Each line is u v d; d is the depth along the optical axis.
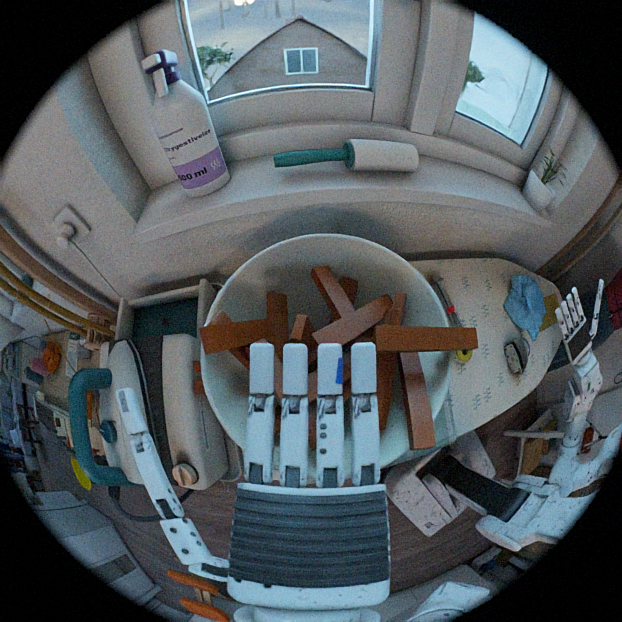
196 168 0.219
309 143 0.285
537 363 0.324
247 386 0.197
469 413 0.311
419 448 0.120
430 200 0.281
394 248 0.462
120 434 0.180
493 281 0.407
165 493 0.068
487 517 0.234
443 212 0.346
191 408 0.262
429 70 0.125
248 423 0.110
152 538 0.650
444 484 0.540
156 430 0.236
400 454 0.133
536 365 0.323
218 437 0.312
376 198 0.280
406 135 0.263
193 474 0.211
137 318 0.414
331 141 0.284
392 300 0.216
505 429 0.973
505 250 0.481
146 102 0.129
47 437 0.779
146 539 0.621
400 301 0.191
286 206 0.282
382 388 0.156
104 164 0.152
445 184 0.271
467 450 0.682
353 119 0.264
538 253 0.491
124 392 0.092
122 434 0.181
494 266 0.422
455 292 0.399
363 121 0.262
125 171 0.206
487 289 0.400
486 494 0.326
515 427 0.959
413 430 0.129
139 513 0.760
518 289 0.374
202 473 0.227
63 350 0.528
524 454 0.679
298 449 0.102
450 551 0.577
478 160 0.281
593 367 0.111
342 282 0.222
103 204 0.198
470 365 0.345
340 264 0.229
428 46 0.077
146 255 0.347
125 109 0.117
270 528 0.061
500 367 0.336
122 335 0.361
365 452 0.099
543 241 0.409
